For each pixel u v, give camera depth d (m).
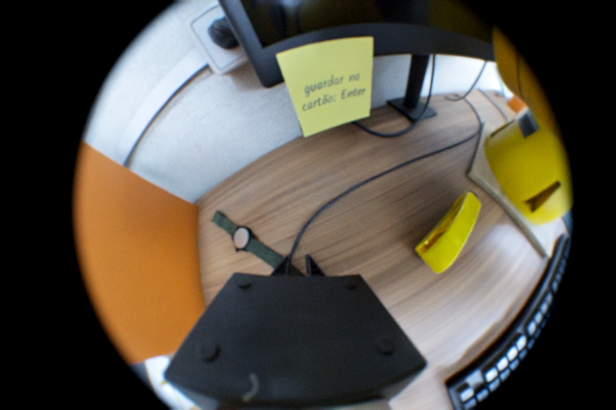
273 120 0.229
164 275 0.117
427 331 0.092
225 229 0.202
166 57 0.060
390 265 0.133
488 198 0.123
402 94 0.254
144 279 0.085
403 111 0.214
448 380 0.053
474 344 0.063
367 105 0.075
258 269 0.164
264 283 0.054
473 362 0.052
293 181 0.208
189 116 0.146
